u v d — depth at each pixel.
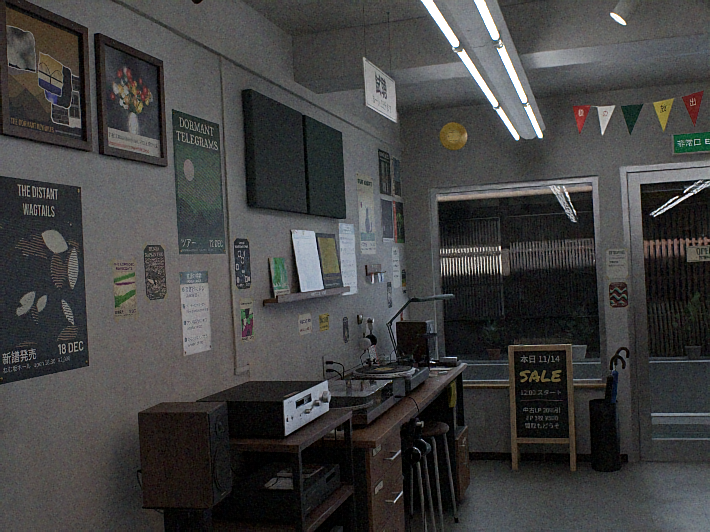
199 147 2.896
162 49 2.672
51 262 2.066
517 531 4.269
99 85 2.290
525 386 5.569
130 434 2.378
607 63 4.734
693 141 5.340
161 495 2.237
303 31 3.807
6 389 1.882
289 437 2.508
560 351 5.522
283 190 3.543
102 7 2.341
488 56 3.109
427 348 4.655
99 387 2.242
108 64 2.347
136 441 2.407
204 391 2.843
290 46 3.853
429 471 4.702
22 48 1.981
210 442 2.217
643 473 5.240
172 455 2.229
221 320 3.002
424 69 3.728
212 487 2.217
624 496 4.768
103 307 2.281
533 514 4.539
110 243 2.331
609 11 3.417
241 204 3.226
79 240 2.186
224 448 2.313
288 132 3.637
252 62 3.340
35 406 1.978
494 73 3.401
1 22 1.893
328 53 3.815
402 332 5.258
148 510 2.448
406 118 6.003
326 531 2.829
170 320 2.641
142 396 2.453
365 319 4.687
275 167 3.466
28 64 2.001
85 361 2.182
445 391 4.666
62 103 2.129
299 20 3.633
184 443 2.222
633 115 4.589
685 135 5.355
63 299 2.106
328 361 4.092
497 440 5.827
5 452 1.866
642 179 5.498
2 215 1.897
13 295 1.921
